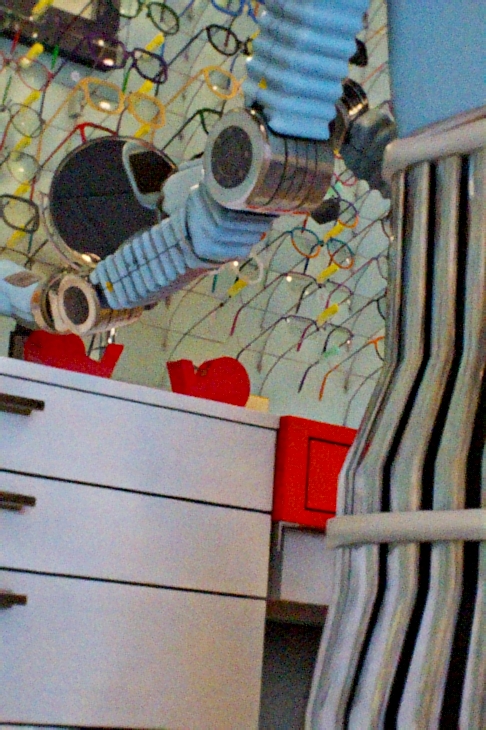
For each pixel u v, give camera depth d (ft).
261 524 5.981
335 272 7.925
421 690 3.833
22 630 5.270
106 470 5.563
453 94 4.357
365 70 8.619
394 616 4.015
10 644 5.234
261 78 4.597
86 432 5.530
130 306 5.182
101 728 6.547
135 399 5.673
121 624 5.524
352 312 8.364
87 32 7.382
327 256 8.299
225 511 5.878
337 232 7.979
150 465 5.687
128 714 5.496
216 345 7.750
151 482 5.680
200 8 7.952
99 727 6.559
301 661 8.041
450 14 4.402
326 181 4.691
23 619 5.277
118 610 5.523
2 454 5.305
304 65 4.504
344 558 4.259
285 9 4.512
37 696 5.275
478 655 3.803
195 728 5.670
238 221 4.760
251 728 5.831
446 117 4.371
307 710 4.227
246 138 4.583
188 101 7.827
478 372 4.130
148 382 7.461
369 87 8.658
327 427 6.189
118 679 5.487
